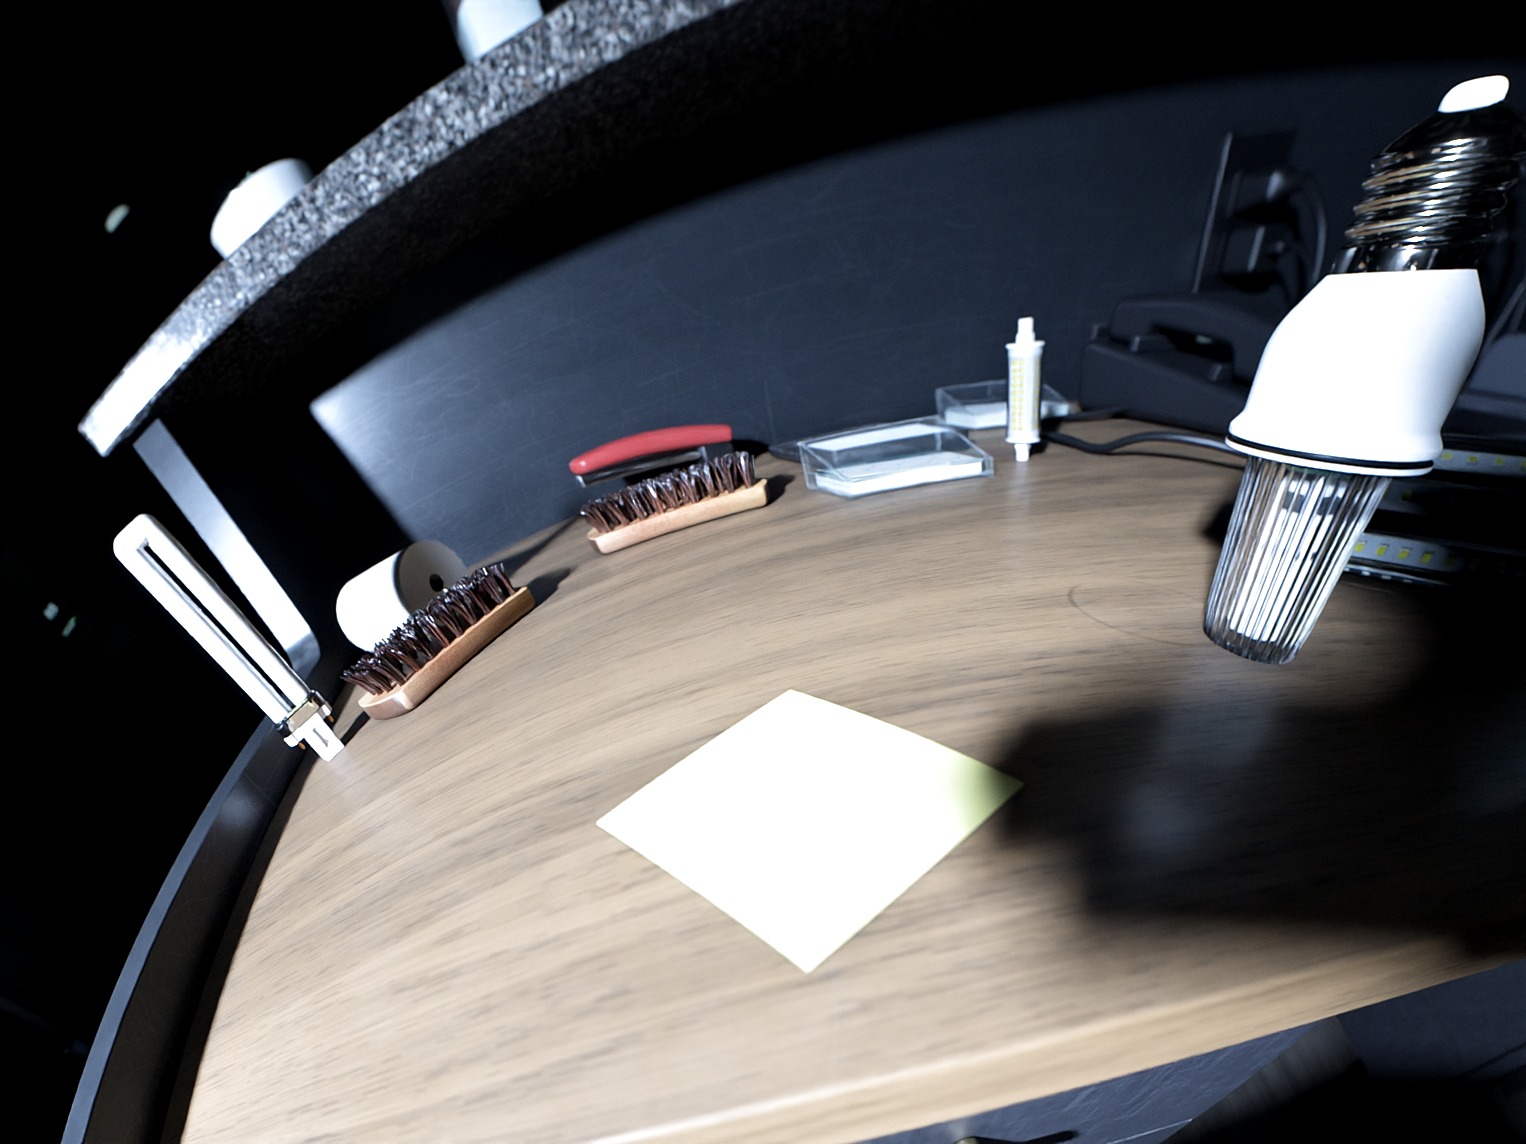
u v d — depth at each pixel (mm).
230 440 214
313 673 310
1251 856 62
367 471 297
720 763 128
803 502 200
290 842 231
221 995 197
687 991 106
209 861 221
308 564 310
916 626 122
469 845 159
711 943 108
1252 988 58
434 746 205
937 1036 83
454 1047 127
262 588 276
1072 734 88
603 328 200
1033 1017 76
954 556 131
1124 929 72
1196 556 84
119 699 1762
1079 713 89
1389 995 54
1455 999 220
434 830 172
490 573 224
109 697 1734
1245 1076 127
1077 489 123
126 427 145
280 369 193
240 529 236
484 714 199
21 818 2125
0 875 919
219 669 1856
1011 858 87
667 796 130
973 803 93
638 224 126
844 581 147
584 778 149
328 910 182
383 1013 143
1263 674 65
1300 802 57
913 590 131
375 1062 137
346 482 302
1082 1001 73
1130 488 110
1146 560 93
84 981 1202
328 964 166
